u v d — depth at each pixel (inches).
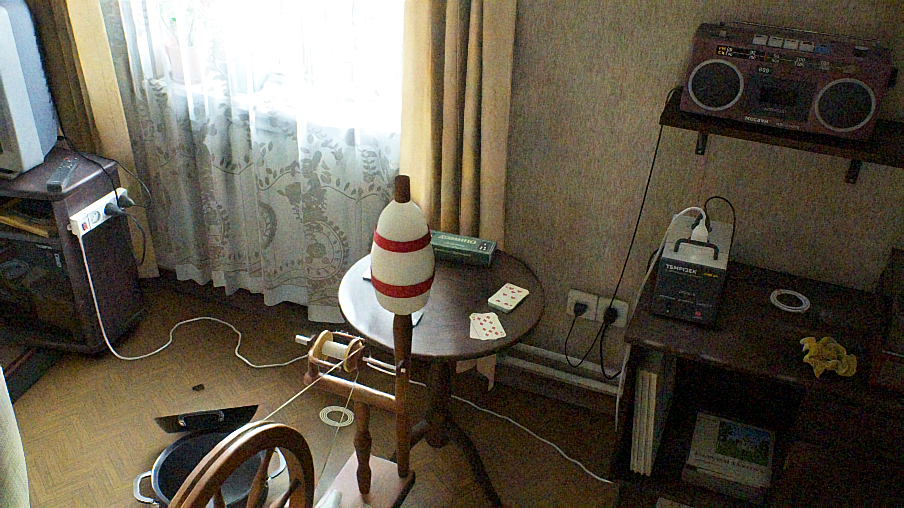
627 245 90.10
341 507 71.11
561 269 94.74
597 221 90.09
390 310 63.08
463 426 98.69
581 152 86.97
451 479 91.87
